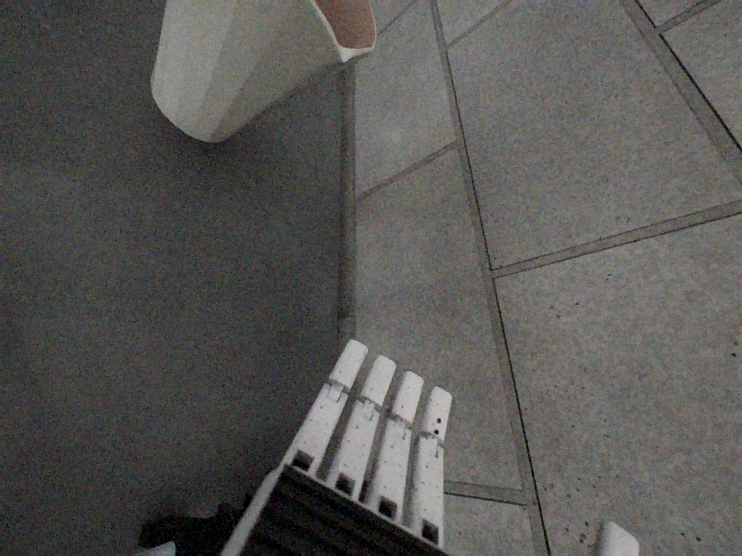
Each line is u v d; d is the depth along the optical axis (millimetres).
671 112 255
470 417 283
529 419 253
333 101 536
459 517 264
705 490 185
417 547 97
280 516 83
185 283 252
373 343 383
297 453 122
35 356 175
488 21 426
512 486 247
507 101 364
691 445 194
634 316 230
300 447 121
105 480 184
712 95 241
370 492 123
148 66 276
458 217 359
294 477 97
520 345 275
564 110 315
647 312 226
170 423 218
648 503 198
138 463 198
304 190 408
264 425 275
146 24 285
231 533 194
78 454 178
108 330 204
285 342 318
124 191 234
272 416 284
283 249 350
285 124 412
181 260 254
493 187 341
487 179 349
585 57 318
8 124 191
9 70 198
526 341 272
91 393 189
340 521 91
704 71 249
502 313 293
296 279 354
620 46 298
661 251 232
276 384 296
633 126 270
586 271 259
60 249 195
